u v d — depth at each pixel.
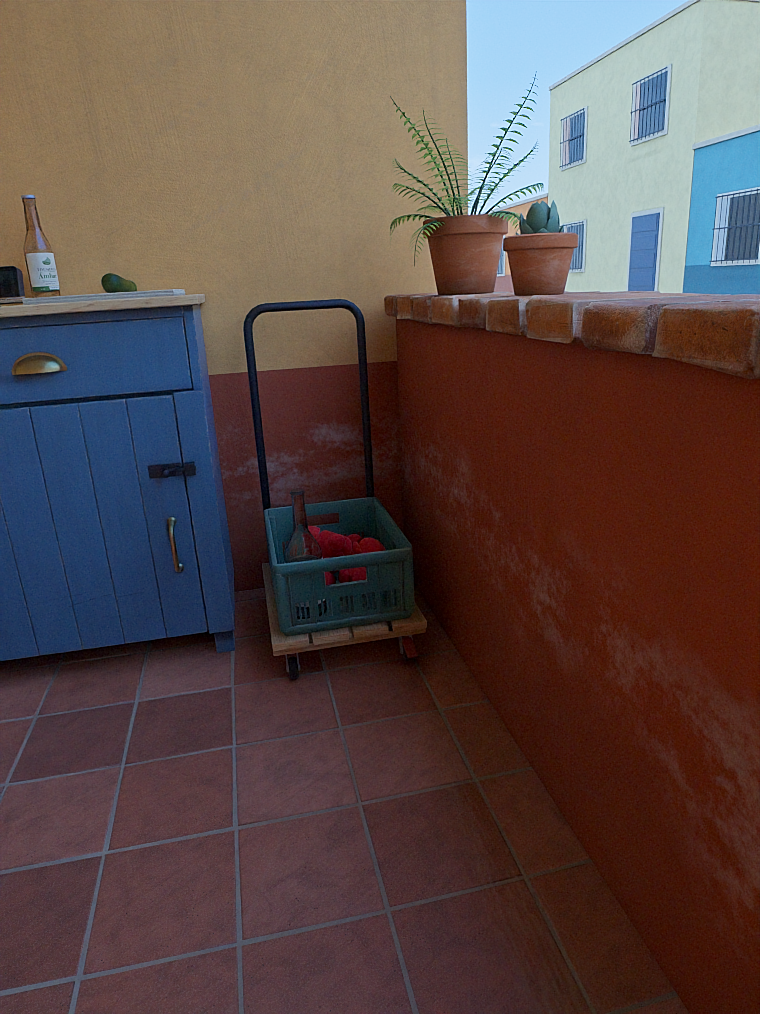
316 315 1.673
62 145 1.432
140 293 1.257
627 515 0.752
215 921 0.879
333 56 1.496
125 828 1.044
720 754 0.634
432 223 1.294
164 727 1.289
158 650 1.575
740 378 0.554
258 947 0.841
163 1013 0.762
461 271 1.328
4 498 1.304
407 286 1.701
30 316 1.228
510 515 1.098
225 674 1.462
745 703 0.592
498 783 1.104
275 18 1.446
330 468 1.809
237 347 1.655
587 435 0.820
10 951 0.842
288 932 0.861
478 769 1.140
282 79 1.488
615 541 0.784
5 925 0.880
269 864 0.967
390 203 1.627
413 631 1.439
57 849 1.005
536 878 0.921
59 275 1.513
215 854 0.987
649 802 0.770
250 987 0.790
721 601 0.610
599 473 0.802
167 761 1.192
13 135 1.405
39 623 1.400
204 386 1.406
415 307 1.388
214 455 1.500
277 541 1.693
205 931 0.865
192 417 1.338
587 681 0.894
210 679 1.445
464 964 0.806
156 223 1.525
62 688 1.432
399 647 1.537
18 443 1.277
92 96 1.416
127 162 1.472
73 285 1.527
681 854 0.715
